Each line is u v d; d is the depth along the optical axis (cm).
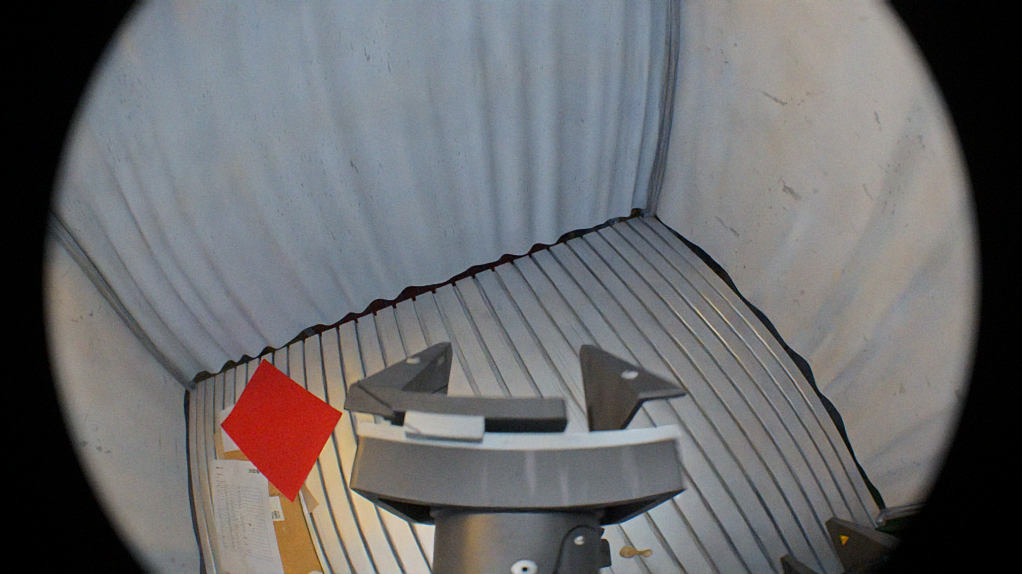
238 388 54.6
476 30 41.0
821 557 19.0
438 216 62.0
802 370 129.2
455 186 60.9
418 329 64.8
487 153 57.5
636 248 76.8
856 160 26.5
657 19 49.3
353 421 52.7
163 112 21.3
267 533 32.8
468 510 8.1
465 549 7.1
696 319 61.6
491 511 7.9
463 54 43.6
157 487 23.0
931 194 12.7
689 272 70.3
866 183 25.7
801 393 46.0
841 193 32.6
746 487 36.9
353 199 51.9
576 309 65.8
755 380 50.4
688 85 55.7
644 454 8.6
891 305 24.4
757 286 59.4
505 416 9.2
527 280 71.9
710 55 46.5
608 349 59.1
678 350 57.4
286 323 61.3
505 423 9.4
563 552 7.0
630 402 10.8
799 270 47.8
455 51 43.1
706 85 51.9
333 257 57.2
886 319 25.9
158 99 19.1
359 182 51.3
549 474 8.3
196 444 42.4
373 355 61.0
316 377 57.6
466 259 73.5
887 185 21.1
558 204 72.6
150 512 17.3
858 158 25.8
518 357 60.8
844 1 12.0
